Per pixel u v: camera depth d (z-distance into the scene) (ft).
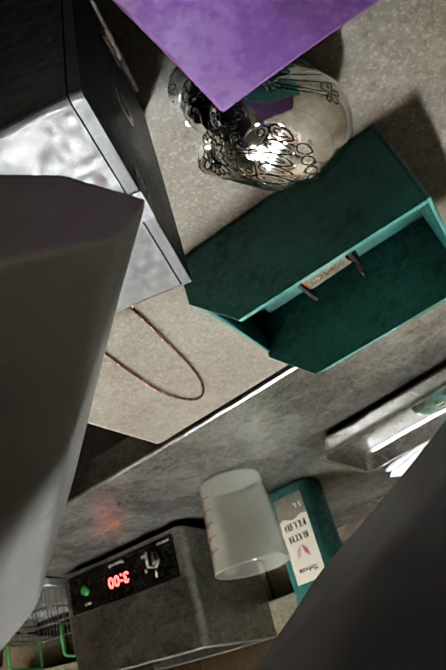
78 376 0.176
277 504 2.611
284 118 0.762
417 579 0.168
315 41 0.459
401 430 2.421
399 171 0.973
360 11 0.441
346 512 3.369
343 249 0.984
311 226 1.051
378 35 0.895
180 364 1.589
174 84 0.874
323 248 1.013
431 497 0.182
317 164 0.822
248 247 1.131
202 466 2.217
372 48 0.915
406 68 0.962
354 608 0.202
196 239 1.212
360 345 1.267
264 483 2.551
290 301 1.441
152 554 2.647
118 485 2.188
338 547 2.418
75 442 0.241
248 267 1.109
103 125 0.490
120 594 2.719
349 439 2.110
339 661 0.193
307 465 2.494
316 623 0.230
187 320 1.434
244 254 1.130
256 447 2.187
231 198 1.140
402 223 1.299
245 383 1.760
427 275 1.228
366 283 1.321
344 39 0.892
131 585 2.695
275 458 2.330
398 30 0.892
